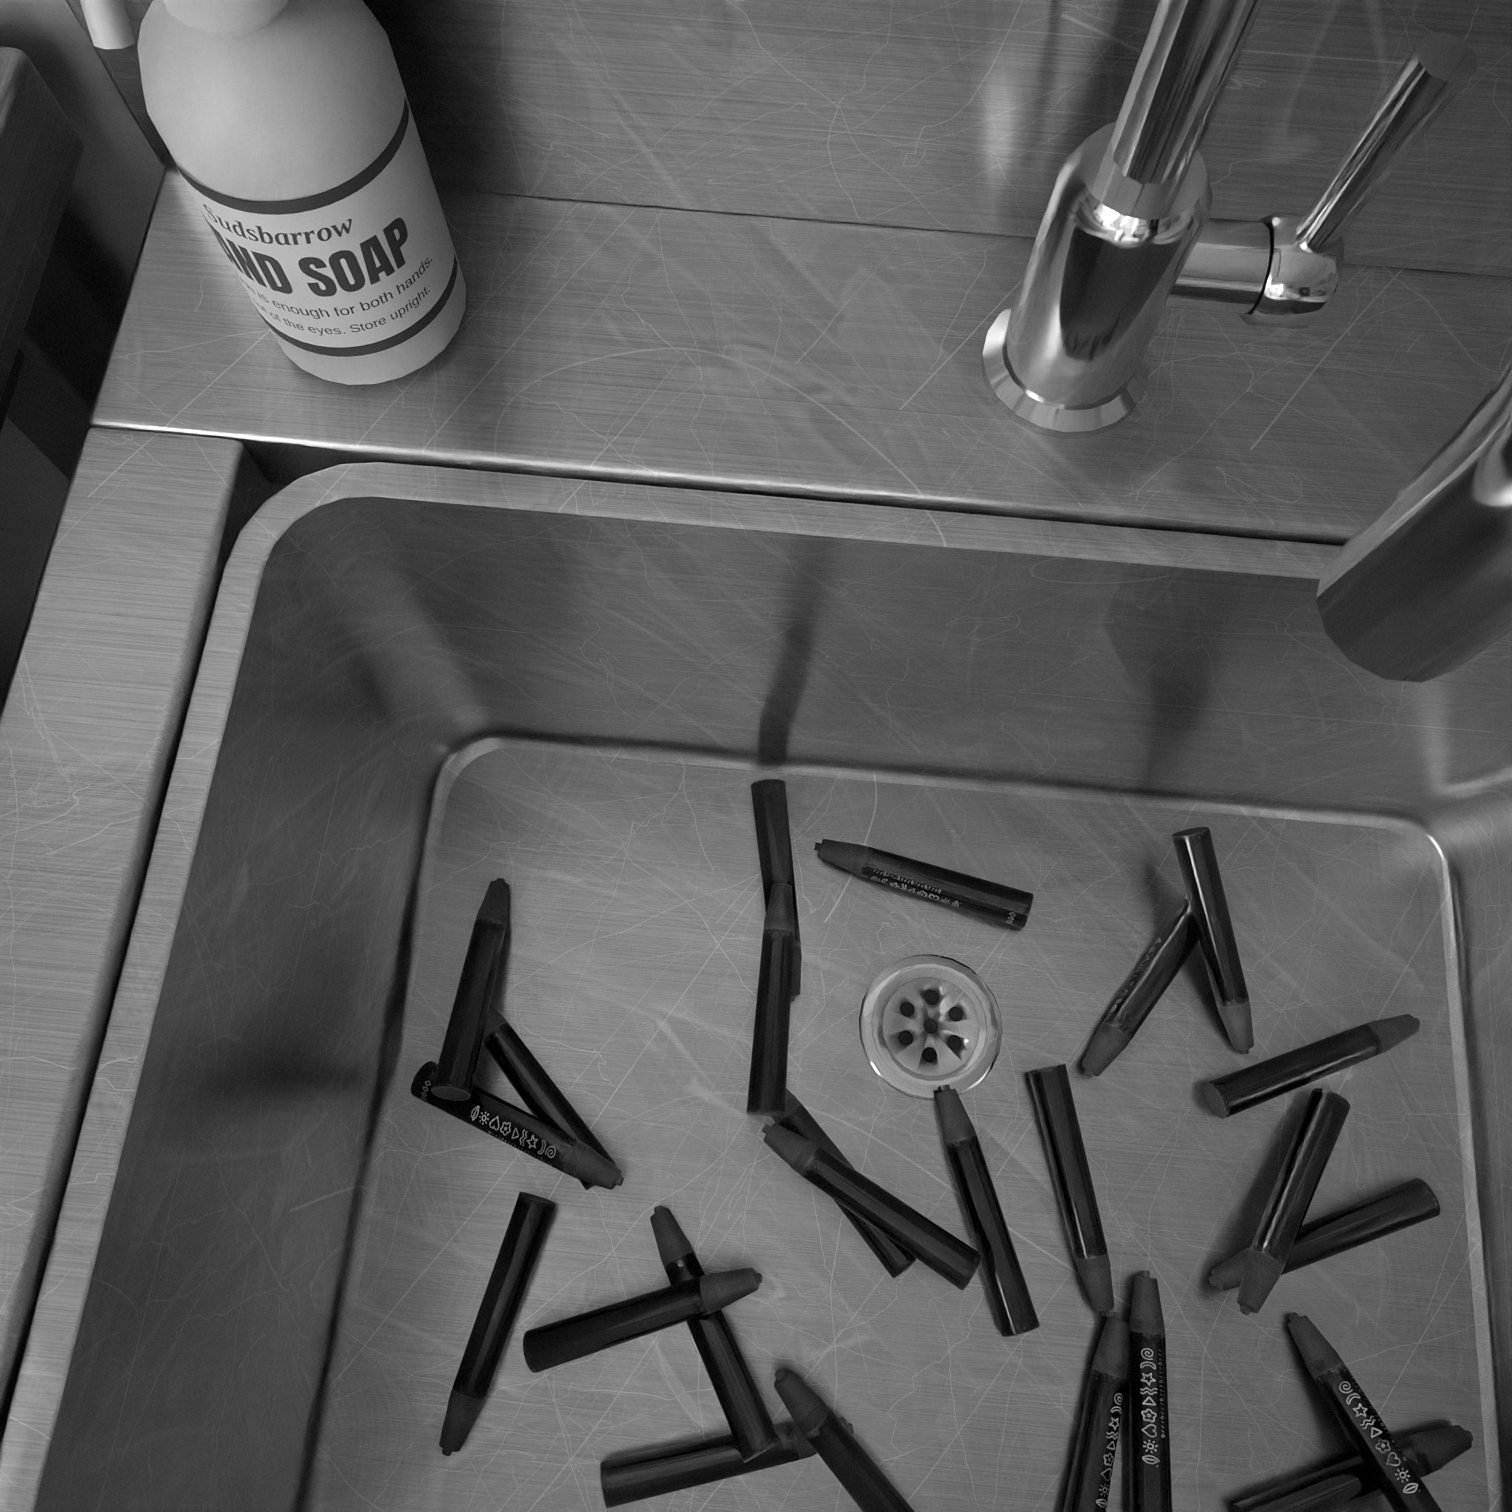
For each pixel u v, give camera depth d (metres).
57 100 0.423
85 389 0.474
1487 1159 0.523
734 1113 0.536
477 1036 0.518
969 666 0.460
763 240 0.404
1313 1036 0.547
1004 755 0.550
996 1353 0.506
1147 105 0.284
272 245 0.323
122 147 0.441
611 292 0.397
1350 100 0.342
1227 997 0.536
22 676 0.354
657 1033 0.546
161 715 0.350
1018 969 0.556
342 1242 0.504
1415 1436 0.490
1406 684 0.438
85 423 0.487
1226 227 0.330
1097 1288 0.503
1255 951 0.559
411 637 0.475
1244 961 0.558
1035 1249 0.519
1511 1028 0.515
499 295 0.396
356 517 0.391
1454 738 0.482
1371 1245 0.520
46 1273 0.308
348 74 0.295
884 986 0.552
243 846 0.375
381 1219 0.521
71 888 0.334
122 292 0.520
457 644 0.487
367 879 0.494
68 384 0.464
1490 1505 0.490
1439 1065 0.544
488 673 0.514
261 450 0.386
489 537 0.398
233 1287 0.398
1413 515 0.137
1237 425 0.382
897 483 0.375
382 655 0.472
